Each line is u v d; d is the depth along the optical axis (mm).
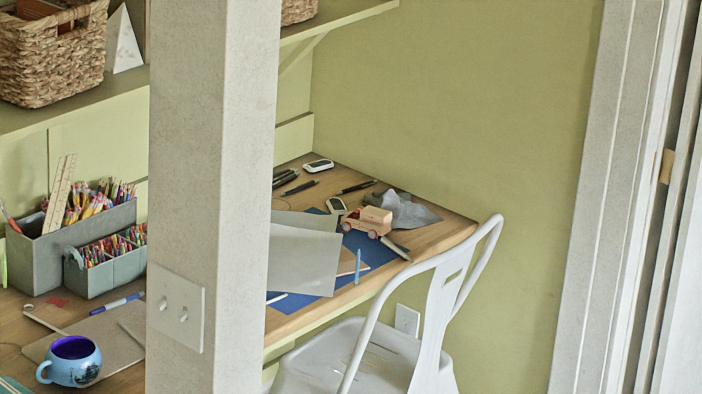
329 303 3428
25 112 3035
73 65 3079
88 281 3346
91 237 3436
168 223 2454
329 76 3988
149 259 2511
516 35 3578
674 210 3528
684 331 3701
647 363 3703
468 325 3937
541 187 3662
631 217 3508
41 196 3434
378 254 3633
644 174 3465
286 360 3780
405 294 4045
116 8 3298
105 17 3100
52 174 3429
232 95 2299
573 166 3585
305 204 3833
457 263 3542
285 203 3831
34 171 3393
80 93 3134
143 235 3468
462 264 3571
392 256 3629
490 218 3639
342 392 3591
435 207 3866
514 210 3733
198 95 2321
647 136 3418
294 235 3674
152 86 2381
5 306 3321
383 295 3383
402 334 3921
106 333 3245
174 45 2322
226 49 2256
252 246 2458
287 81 3961
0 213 3357
